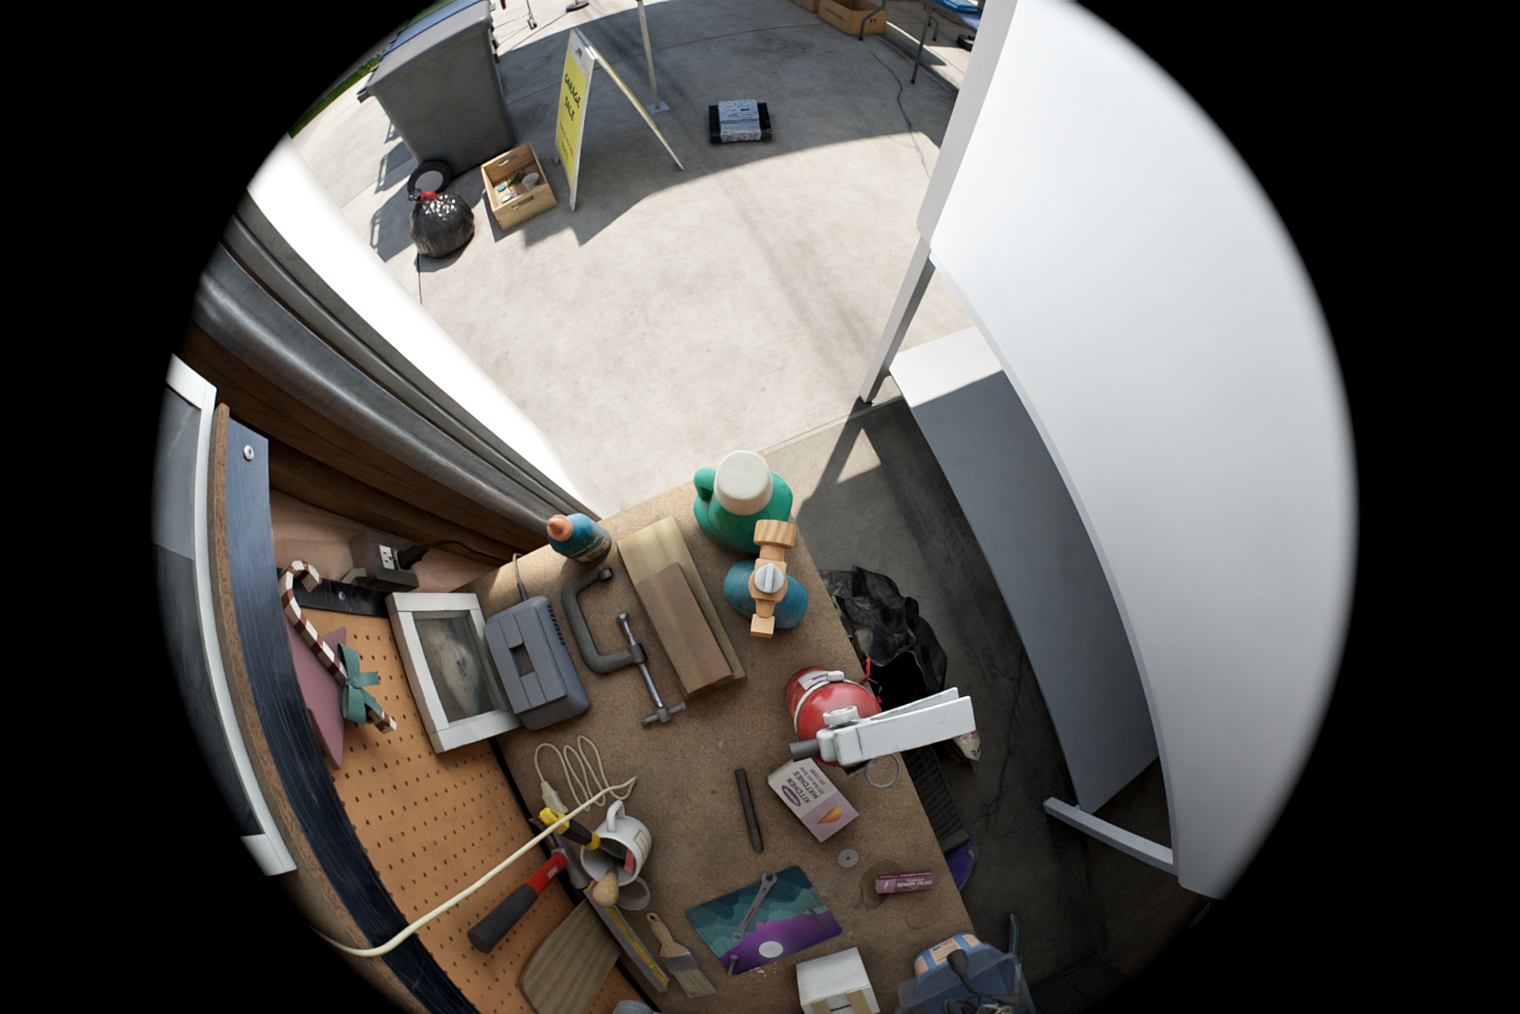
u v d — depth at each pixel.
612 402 1.795
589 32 2.429
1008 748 1.553
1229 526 0.501
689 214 1.968
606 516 1.343
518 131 2.149
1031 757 1.543
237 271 0.186
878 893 0.669
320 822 0.170
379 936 0.150
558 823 0.429
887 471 1.743
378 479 0.607
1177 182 0.346
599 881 0.567
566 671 0.709
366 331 0.381
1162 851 0.805
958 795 1.525
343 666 0.407
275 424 0.387
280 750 0.169
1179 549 0.624
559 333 1.856
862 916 0.661
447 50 1.216
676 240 1.938
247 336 0.214
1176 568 0.641
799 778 0.678
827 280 1.895
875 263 1.914
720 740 0.725
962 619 1.645
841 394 1.798
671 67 2.246
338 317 0.342
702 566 0.775
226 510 0.185
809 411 1.785
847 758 0.381
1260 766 0.440
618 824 0.654
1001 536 1.463
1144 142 0.354
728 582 0.642
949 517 1.712
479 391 0.727
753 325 1.853
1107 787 1.294
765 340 1.840
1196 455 0.533
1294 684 0.373
